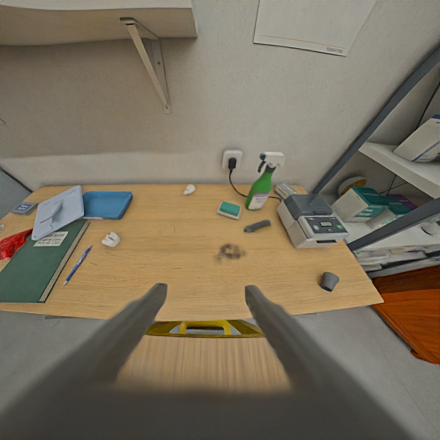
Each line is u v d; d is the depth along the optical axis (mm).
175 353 244
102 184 665
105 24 190
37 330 838
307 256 421
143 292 342
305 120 443
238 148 531
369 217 550
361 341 852
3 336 796
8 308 289
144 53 233
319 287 357
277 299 338
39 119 402
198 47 301
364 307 1000
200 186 654
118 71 328
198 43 295
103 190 618
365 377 726
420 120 407
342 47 290
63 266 371
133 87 361
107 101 383
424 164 365
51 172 585
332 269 392
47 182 633
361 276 375
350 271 387
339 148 527
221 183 686
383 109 380
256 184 455
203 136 489
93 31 216
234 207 513
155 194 606
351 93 370
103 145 499
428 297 668
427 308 682
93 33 226
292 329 54
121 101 387
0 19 169
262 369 230
